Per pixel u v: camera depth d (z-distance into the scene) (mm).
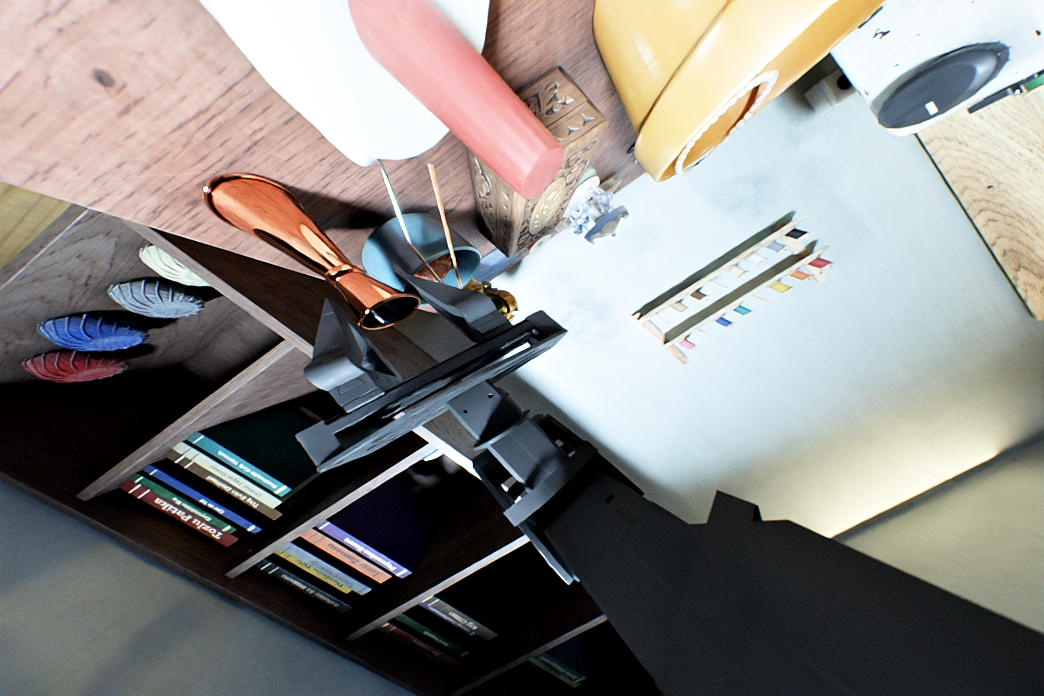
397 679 407
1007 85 241
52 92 69
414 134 110
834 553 56
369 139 101
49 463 342
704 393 646
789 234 526
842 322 614
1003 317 621
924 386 656
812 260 539
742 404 655
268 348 561
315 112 83
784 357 630
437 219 197
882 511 739
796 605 51
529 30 129
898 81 271
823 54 147
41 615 274
